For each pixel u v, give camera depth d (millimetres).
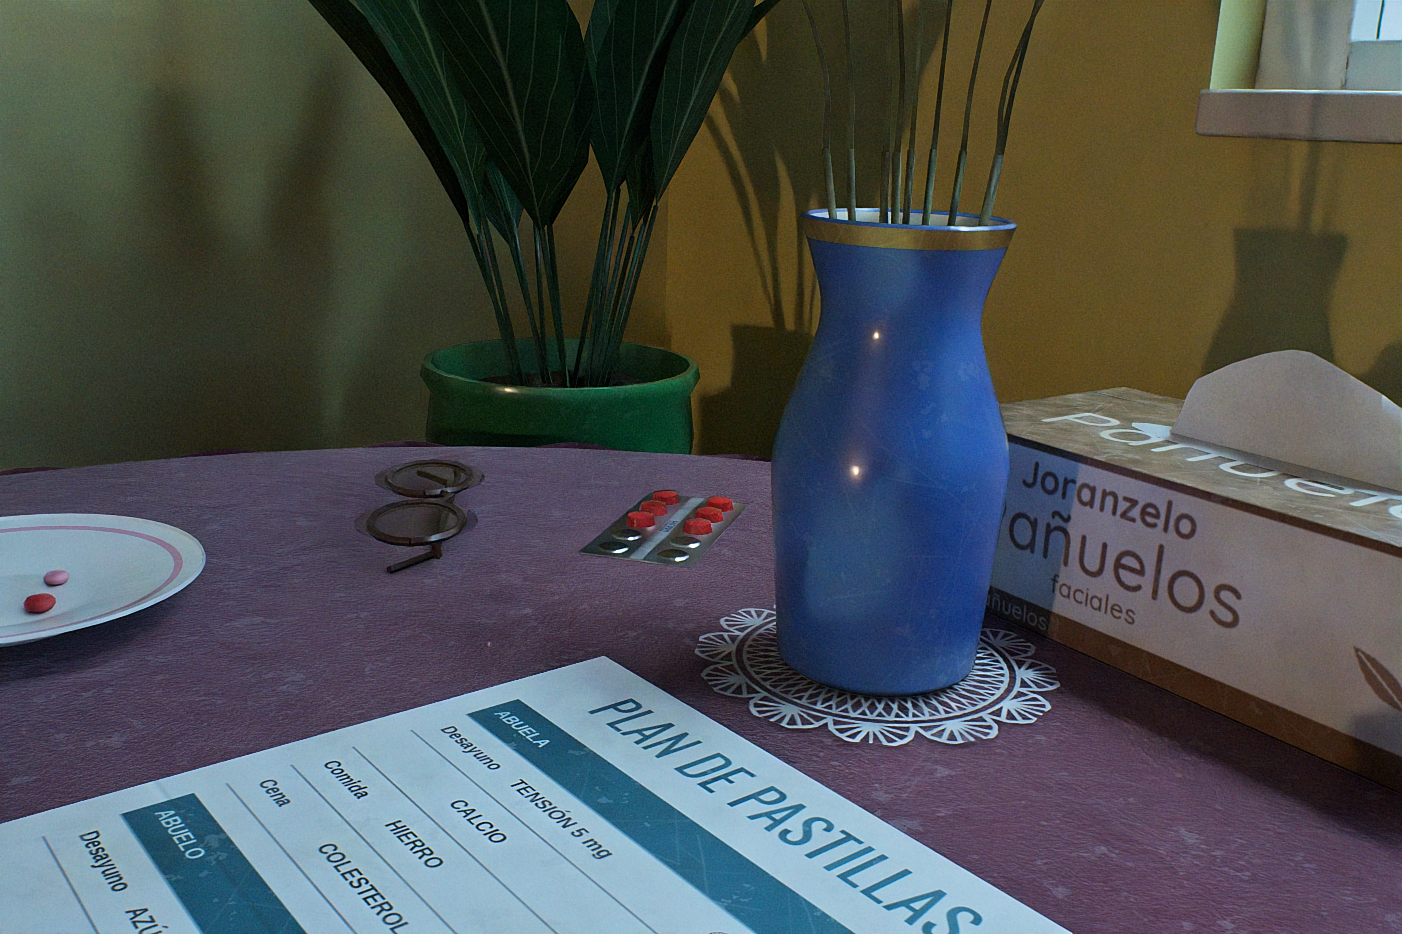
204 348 975
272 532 561
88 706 398
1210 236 767
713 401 1181
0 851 320
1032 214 869
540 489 637
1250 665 408
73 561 489
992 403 409
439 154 816
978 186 902
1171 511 425
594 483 651
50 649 437
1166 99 779
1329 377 432
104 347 932
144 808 342
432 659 440
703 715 406
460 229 1078
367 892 309
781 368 1098
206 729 386
